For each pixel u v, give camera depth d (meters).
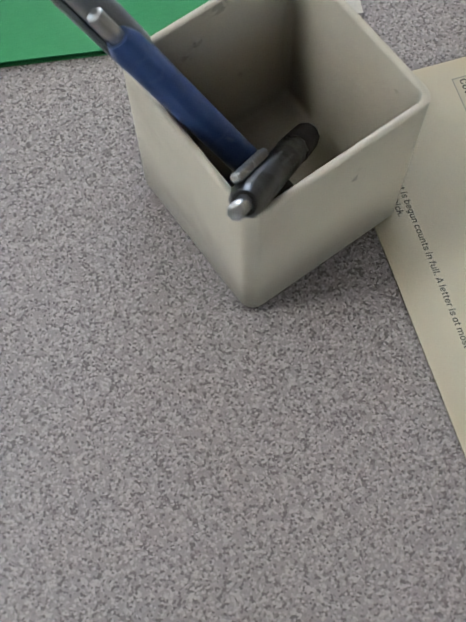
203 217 0.345
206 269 0.385
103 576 0.344
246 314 0.378
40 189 0.397
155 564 0.345
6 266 0.385
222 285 0.382
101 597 0.342
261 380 0.369
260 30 0.358
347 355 0.372
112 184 0.398
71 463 0.358
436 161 0.400
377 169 0.331
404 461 0.358
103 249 0.388
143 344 0.374
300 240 0.341
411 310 0.377
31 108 0.410
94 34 0.295
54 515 0.351
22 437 0.361
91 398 0.366
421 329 0.375
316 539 0.348
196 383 0.369
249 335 0.375
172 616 0.339
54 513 0.352
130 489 0.355
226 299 0.380
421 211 0.392
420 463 0.358
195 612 0.340
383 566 0.345
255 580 0.344
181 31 0.326
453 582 0.343
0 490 0.354
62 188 0.397
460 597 0.342
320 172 0.303
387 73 0.325
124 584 0.343
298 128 0.363
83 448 0.360
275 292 0.374
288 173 0.313
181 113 0.303
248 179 0.280
